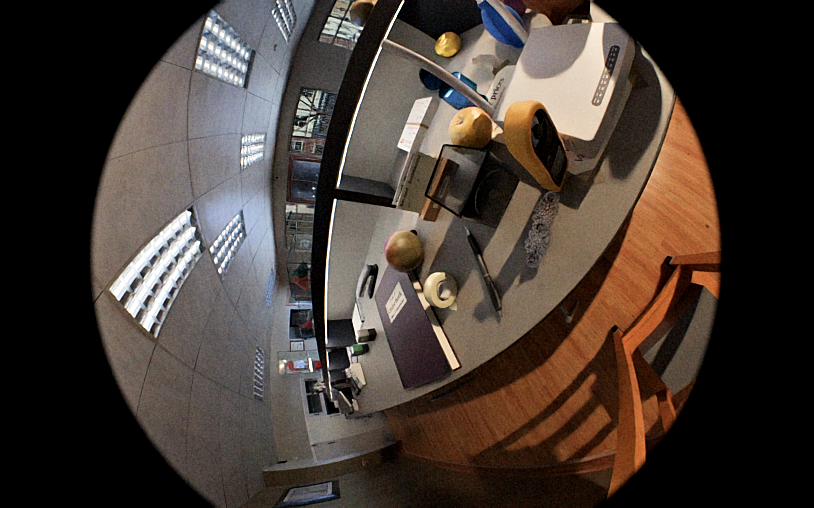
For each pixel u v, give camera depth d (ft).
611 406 0.904
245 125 4.521
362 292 1.999
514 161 0.571
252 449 3.048
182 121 1.317
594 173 0.305
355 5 0.396
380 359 1.815
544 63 0.262
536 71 0.301
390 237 1.044
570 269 0.402
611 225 0.281
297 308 15.028
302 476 3.364
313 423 6.728
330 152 0.839
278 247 14.994
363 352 2.228
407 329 1.147
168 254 2.036
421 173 0.860
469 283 0.799
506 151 0.597
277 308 13.909
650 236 0.900
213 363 3.242
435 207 0.980
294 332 13.027
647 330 0.649
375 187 1.440
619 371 0.608
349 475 4.123
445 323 0.929
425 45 0.866
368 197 1.228
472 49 0.621
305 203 13.648
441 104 0.966
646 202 0.904
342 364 3.565
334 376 4.286
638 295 1.036
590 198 0.332
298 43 4.855
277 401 7.803
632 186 0.206
